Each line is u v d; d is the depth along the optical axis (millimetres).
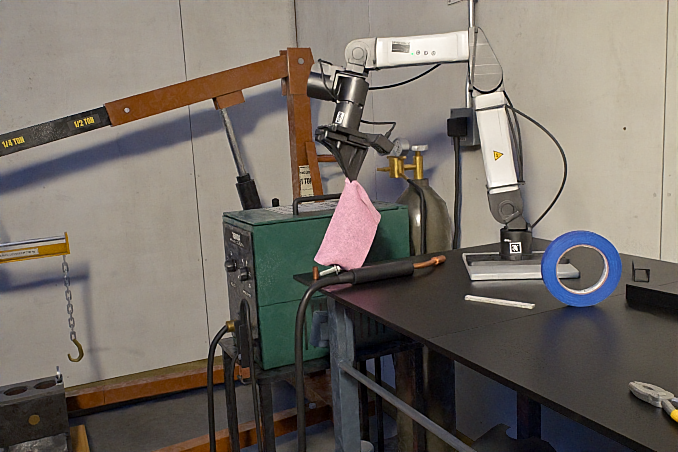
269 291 1473
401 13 2114
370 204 1300
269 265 1465
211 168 2809
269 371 1489
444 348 847
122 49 2584
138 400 2789
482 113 1226
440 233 1725
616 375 730
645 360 770
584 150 1487
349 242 1286
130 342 2741
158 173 2708
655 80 1300
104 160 2604
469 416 2031
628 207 1395
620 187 1408
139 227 2700
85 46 2521
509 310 1001
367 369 2656
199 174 2788
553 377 734
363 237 1296
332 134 1248
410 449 1834
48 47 2463
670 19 1255
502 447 1253
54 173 2526
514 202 1238
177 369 2852
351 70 1241
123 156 2636
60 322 2603
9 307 2511
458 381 2064
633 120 1358
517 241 1251
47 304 2572
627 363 764
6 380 2538
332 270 1302
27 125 2462
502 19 1683
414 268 1272
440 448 1816
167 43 2661
